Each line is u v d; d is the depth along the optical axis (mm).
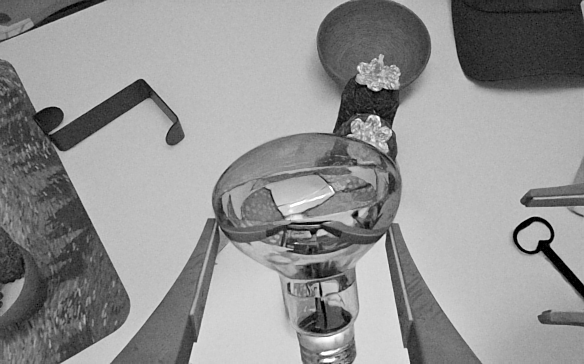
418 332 163
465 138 538
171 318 165
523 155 530
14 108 547
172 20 598
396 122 545
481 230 498
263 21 598
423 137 538
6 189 510
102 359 448
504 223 501
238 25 596
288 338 456
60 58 576
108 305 465
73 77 566
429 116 548
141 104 552
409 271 187
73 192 509
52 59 575
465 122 546
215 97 556
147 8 605
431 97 558
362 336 457
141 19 598
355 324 461
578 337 458
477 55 555
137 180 517
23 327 457
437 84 565
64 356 447
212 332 458
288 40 587
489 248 490
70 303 465
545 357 451
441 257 487
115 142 534
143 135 537
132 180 517
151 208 505
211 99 555
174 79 565
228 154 529
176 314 167
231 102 554
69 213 500
